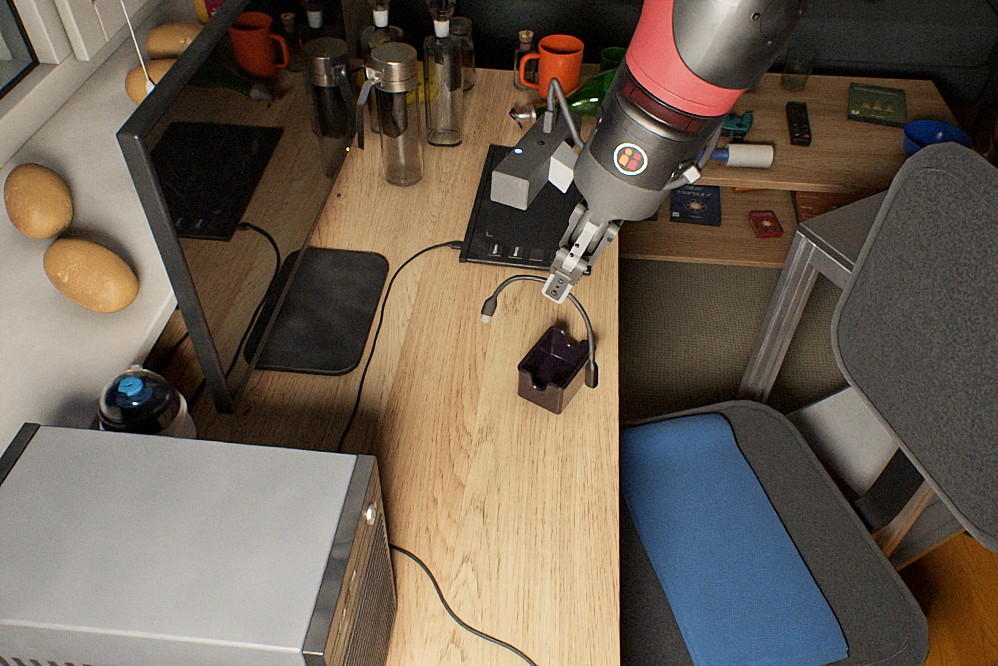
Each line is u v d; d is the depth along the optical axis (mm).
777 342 1388
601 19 2537
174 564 533
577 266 613
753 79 516
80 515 558
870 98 2098
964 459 991
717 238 2130
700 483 1194
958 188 929
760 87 2161
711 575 1086
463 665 743
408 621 772
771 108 2083
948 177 941
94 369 829
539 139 632
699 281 2231
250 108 772
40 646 526
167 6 1437
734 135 1961
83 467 585
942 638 1532
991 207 893
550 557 823
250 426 932
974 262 919
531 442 925
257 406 954
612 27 2551
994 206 888
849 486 1464
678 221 2173
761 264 2067
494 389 981
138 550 540
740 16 475
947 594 1595
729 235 2140
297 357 995
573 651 755
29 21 1133
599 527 849
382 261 1129
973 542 1678
